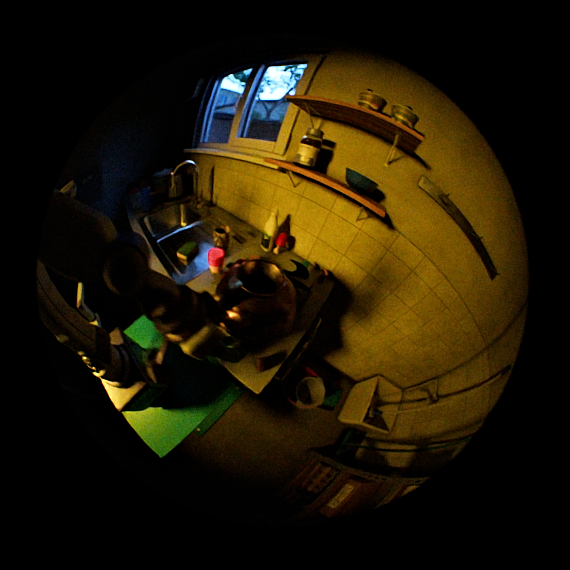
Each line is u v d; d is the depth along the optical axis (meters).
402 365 0.746
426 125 0.147
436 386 0.509
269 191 0.712
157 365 0.116
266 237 0.722
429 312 0.510
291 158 0.558
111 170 0.518
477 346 0.293
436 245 0.389
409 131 0.157
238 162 0.699
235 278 0.368
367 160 0.400
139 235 0.095
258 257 0.710
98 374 0.097
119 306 0.967
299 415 0.923
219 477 0.342
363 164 0.419
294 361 0.553
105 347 0.121
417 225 0.413
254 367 0.407
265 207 0.781
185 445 0.481
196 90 0.359
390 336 0.719
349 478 0.234
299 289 0.666
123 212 0.979
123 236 0.074
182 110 0.580
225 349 0.172
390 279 0.587
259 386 0.372
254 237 0.831
